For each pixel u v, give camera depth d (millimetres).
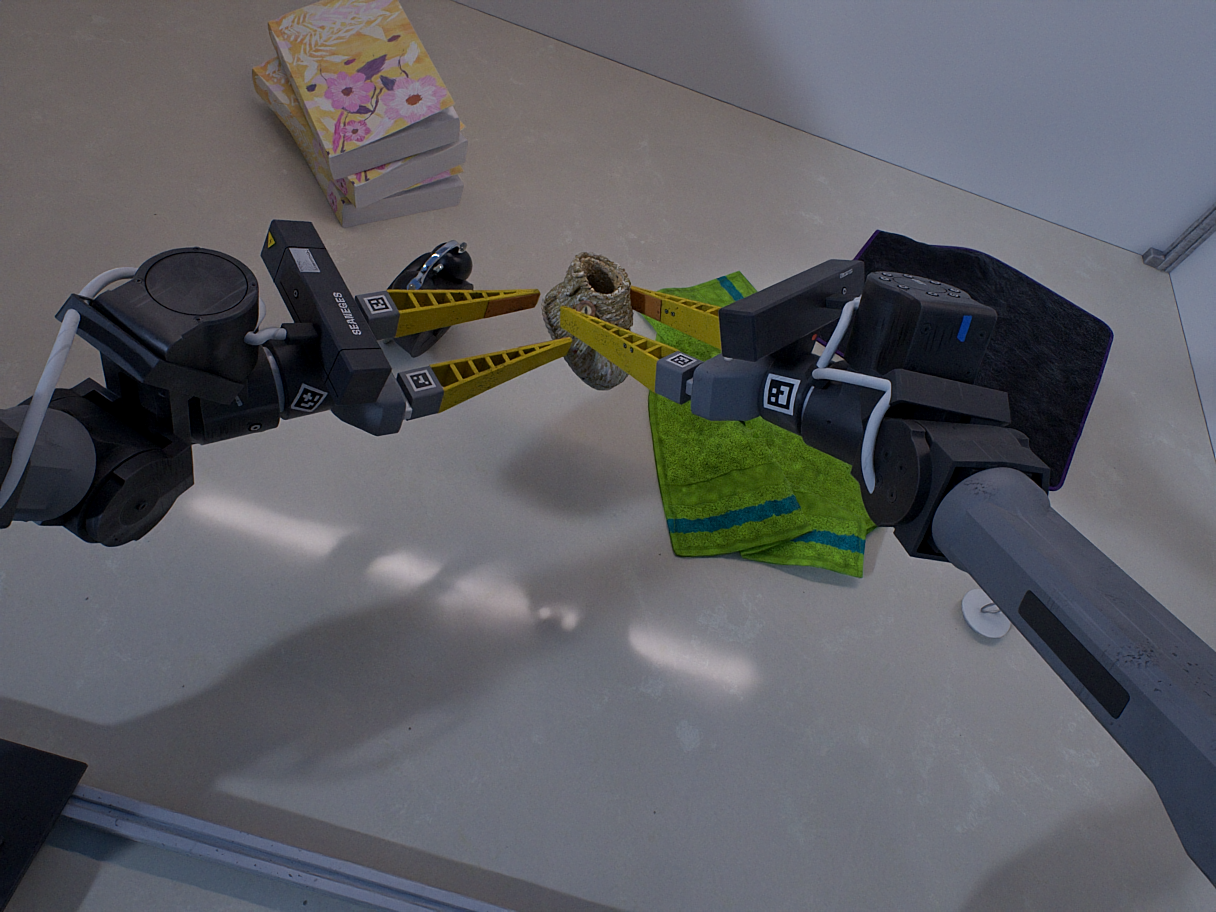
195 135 896
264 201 870
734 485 783
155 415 478
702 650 717
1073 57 1028
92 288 438
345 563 683
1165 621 338
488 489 751
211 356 454
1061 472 933
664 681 694
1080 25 999
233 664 621
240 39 996
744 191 1072
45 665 592
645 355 576
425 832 592
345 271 846
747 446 788
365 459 738
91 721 580
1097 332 1086
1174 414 1038
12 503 372
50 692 584
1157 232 1180
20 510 394
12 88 870
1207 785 282
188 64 952
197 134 898
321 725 613
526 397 816
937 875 663
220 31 995
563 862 603
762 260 1009
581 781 636
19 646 594
